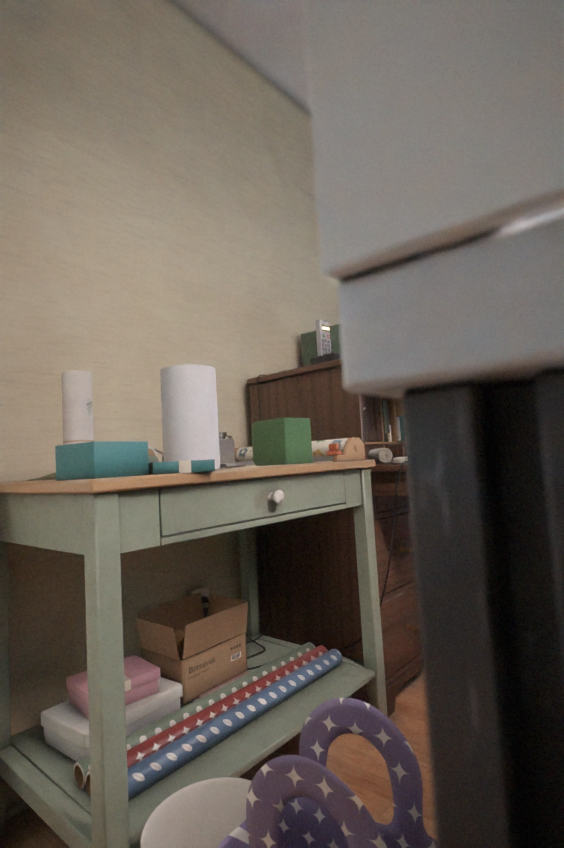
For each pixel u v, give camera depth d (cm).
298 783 50.6
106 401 139.8
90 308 138.8
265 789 52.6
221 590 165.3
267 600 171.3
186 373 104.3
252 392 178.2
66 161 137.5
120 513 79.3
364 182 10.7
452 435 10.9
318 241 229.8
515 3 8.8
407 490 139.2
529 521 10.9
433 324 10.2
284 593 166.2
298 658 131.7
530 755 10.8
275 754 127.6
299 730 106.0
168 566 150.3
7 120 126.2
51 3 138.6
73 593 127.5
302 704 115.1
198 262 171.5
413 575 163.2
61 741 100.8
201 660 120.7
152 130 161.6
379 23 10.5
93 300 139.7
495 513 10.9
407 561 161.0
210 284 174.8
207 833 78.8
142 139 158.2
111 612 75.7
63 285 133.4
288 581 165.1
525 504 11.0
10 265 123.3
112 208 147.3
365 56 10.7
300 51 198.4
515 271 9.3
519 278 9.2
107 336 142.0
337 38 11.2
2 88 126.0
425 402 11.3
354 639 147.5
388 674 145.5
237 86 196.3
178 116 170.8
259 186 200.8
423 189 9.8
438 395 11.2
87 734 95.6
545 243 8.9
